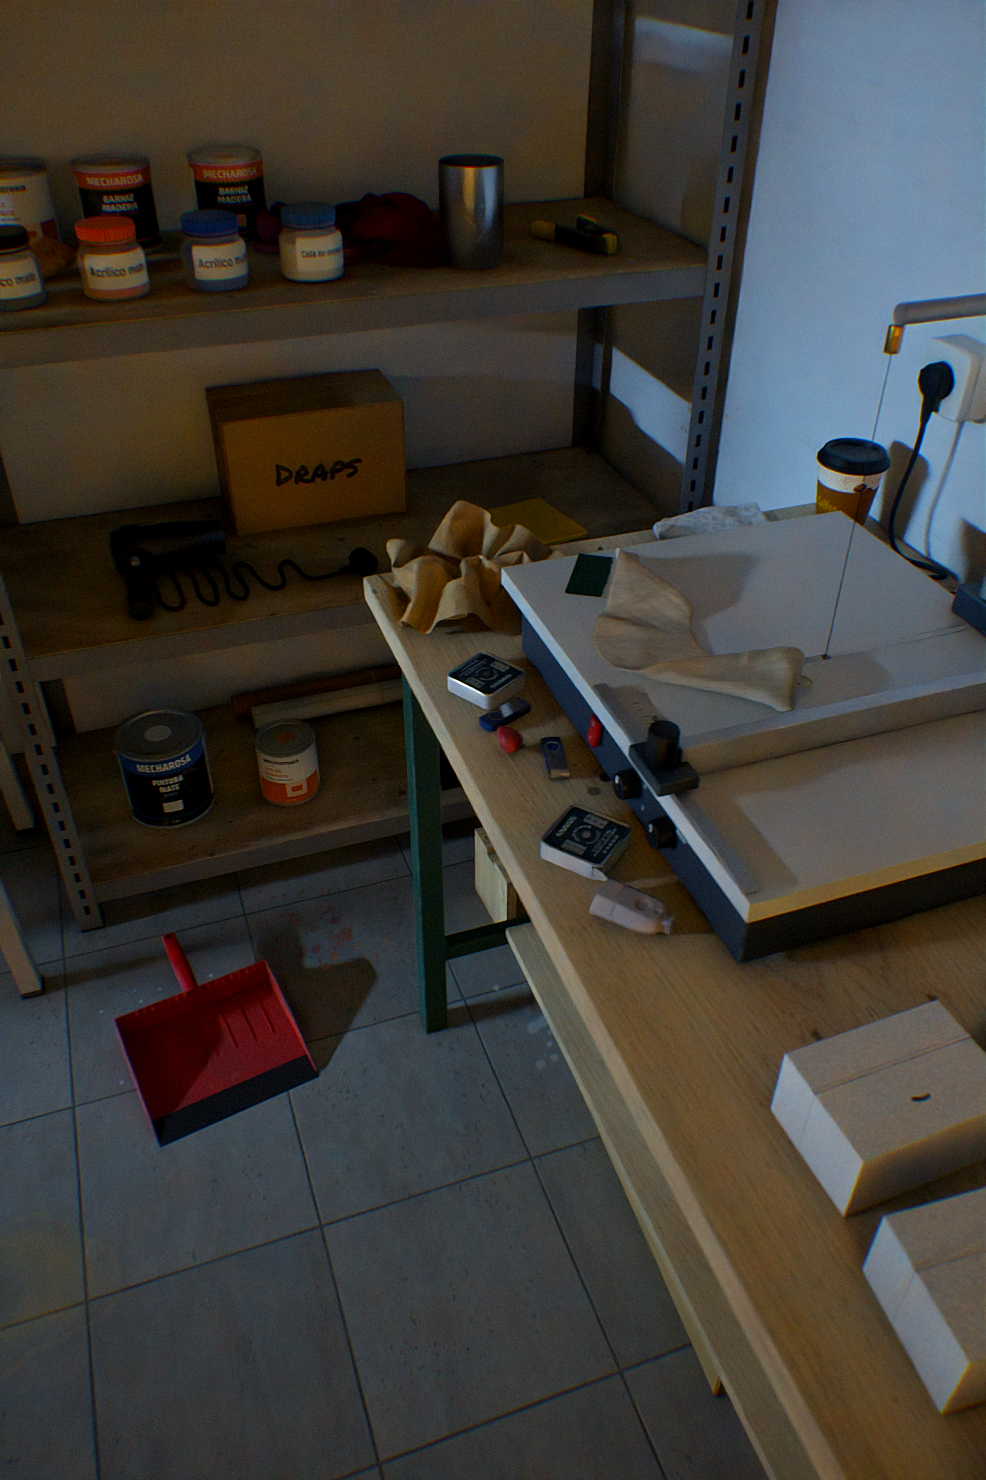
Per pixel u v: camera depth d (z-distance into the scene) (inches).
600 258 64.22
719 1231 27.05
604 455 87.23
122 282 56.64
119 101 64.53
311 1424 51.73
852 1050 28.40
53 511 76.71
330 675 91.98
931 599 43.26
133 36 63.00
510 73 70.61
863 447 53.29
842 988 33.00
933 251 49.67
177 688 87.87
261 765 78.80
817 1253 26.63
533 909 36.12
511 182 74.43
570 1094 65.82
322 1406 52.34
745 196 62.43
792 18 55.60
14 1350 54.26
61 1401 52.46
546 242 66.98
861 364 55.87
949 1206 25.07
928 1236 24.51
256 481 73.01
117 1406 52.30
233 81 65.85
